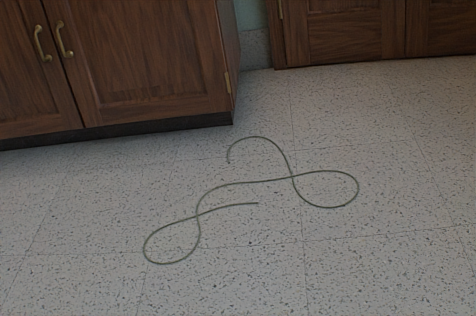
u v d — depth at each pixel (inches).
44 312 34.24
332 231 37.71
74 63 46.54
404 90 55.08
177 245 38.89
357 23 59.32
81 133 54.99
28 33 44.69
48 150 55.37
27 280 37.38
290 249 36.77
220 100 48.92
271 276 34.77
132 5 42.67
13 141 56.05
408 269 33.16
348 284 33.01
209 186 44.93
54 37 44.70
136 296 34.77
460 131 46.48
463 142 44.85
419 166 42.82
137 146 52.88
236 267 36.01
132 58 46.18
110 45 45.31
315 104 55.01
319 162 45.60
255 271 35.40
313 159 46.14
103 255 38.96
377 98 54.29
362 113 51.96
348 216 38.85
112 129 54.51
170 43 45.10
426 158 43.65
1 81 47.96
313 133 49.96
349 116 51.80
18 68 46.96
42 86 48.52
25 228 43.33
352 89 56.89
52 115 50.62
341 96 55.79
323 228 38.15
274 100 57.16
